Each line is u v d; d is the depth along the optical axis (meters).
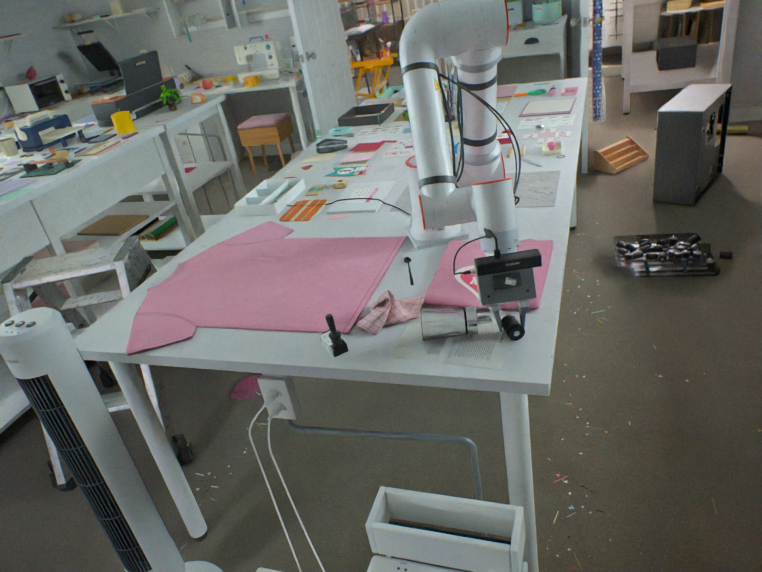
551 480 1.911
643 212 3.403
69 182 2.759
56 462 2.175
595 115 3.991
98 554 1.967
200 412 2.517
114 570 1.902
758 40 4.115
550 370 1.149
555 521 1.781
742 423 1.982
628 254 2.799
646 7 5.701
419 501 1.257
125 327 1.586
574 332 2.553
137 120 3.515
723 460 1.869
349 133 2.821
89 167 2.813
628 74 4.809
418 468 2.047
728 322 2.439
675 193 3.377
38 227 2.612
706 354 2.297
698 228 3.140
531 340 1.238
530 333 1.260
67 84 5.764
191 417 2.498
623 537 1.701
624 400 2.160
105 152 2.927
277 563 1.819
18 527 2.133
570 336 2.534
